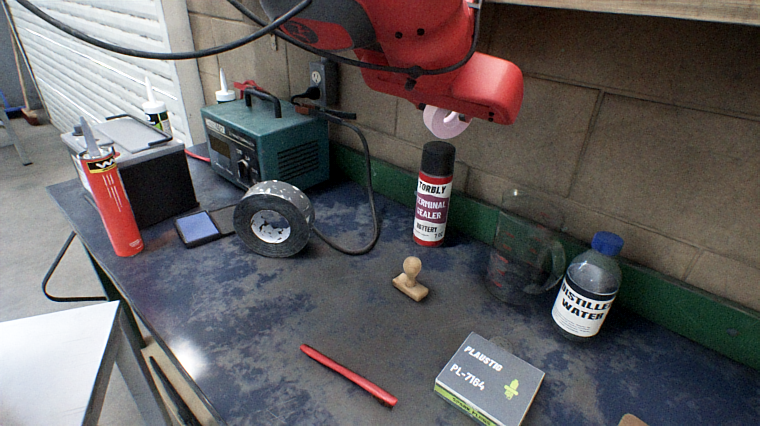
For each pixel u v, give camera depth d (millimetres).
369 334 620
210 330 616
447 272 755
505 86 410
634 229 646
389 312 662
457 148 824
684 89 535
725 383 564
